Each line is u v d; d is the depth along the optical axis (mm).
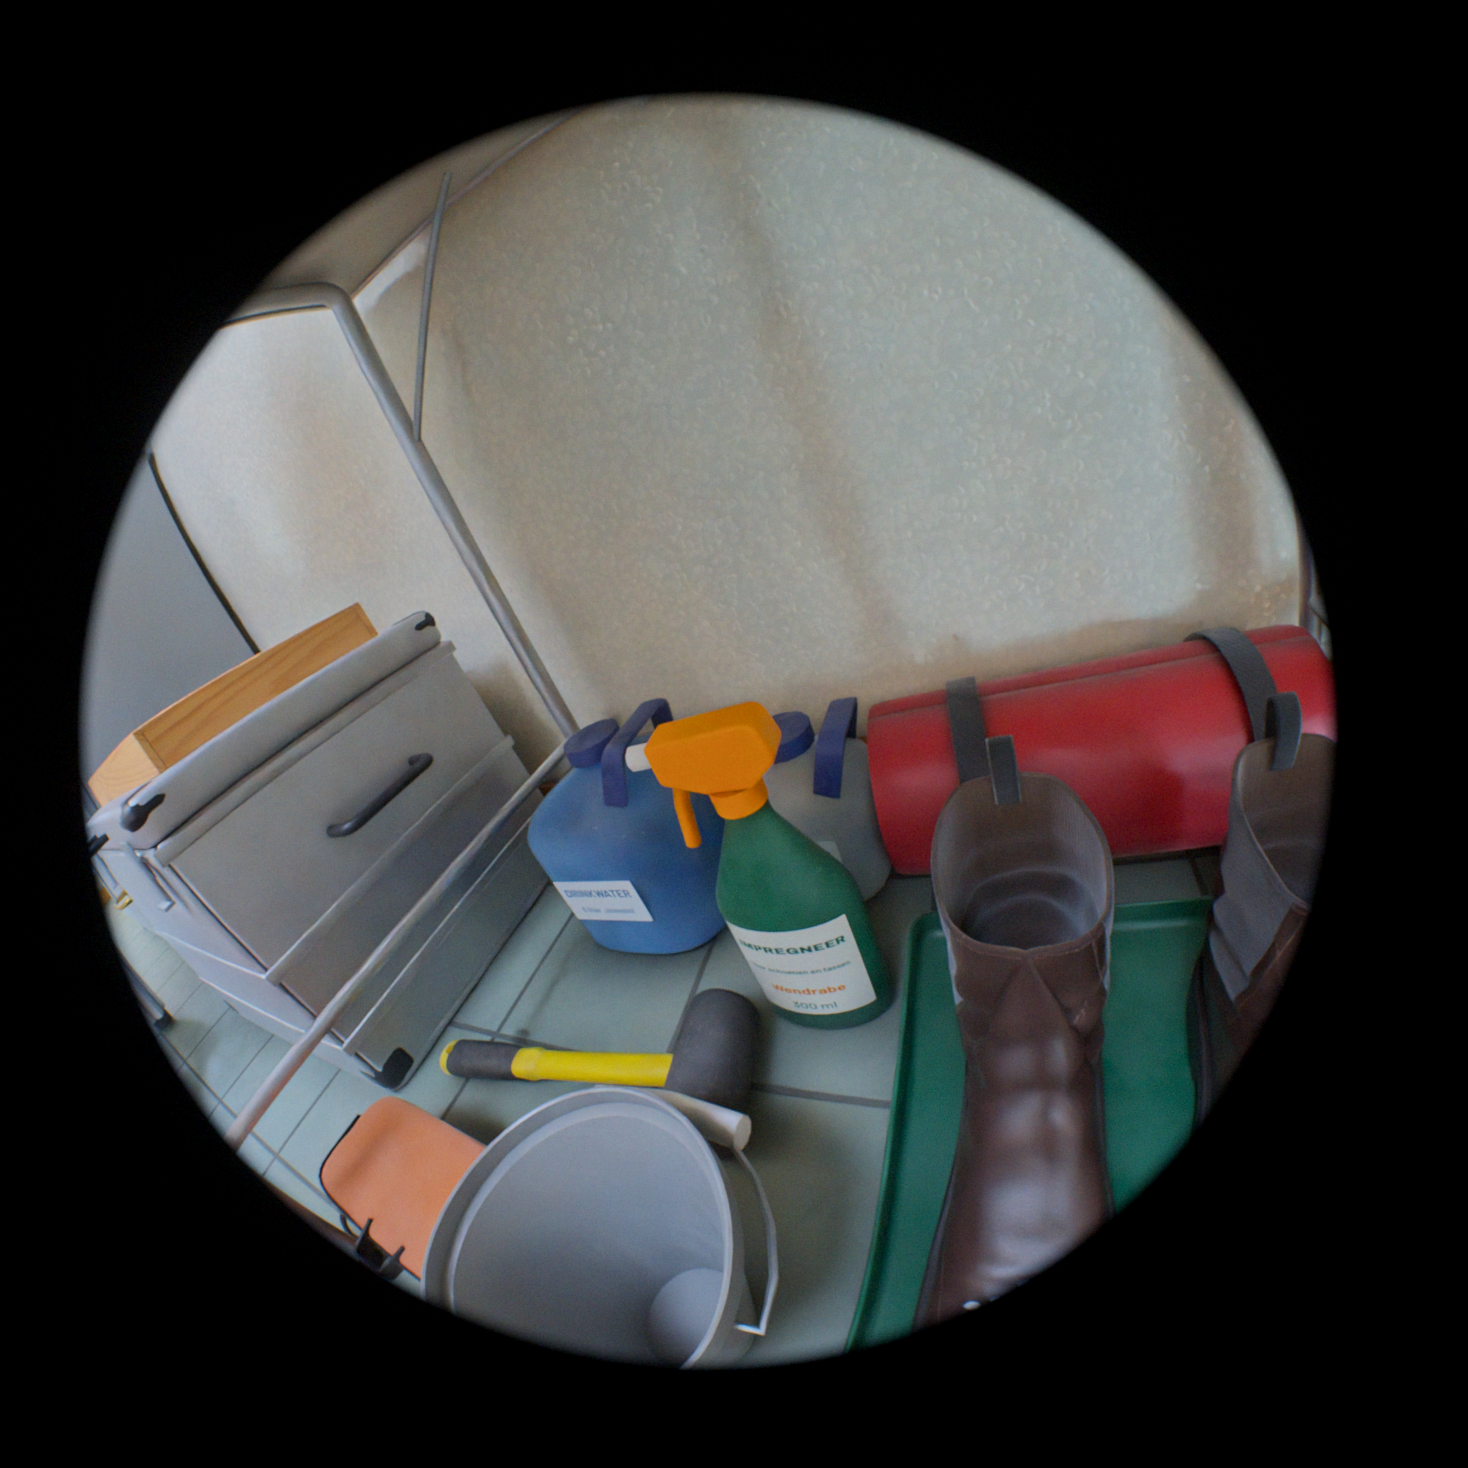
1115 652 458
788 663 578
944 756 386
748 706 299
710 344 436
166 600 774
